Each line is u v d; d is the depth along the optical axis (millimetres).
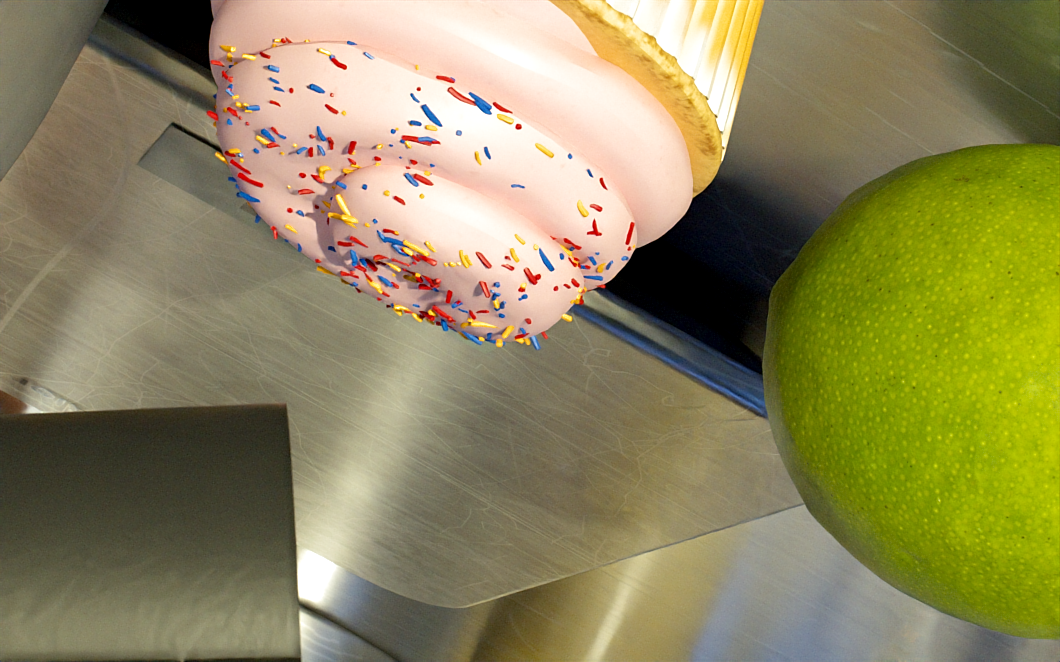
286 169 304
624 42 291
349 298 447
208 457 124
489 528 536
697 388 419
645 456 458
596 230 299
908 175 334
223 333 492
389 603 712
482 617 686
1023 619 323
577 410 451
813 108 365
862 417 320
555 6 290
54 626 119
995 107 344
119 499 122
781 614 579
